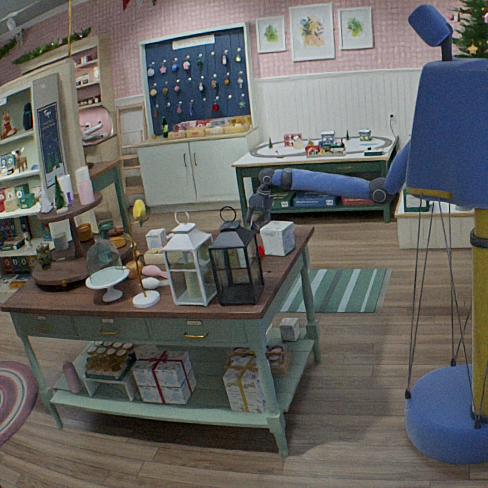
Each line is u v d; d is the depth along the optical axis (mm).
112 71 5291
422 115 1848
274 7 5082
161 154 5306
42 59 4898
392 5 5091
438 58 5313
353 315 3567
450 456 2339
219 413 2361
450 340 3276
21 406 2524
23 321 2120
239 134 5227
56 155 3419
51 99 3250
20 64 5120
